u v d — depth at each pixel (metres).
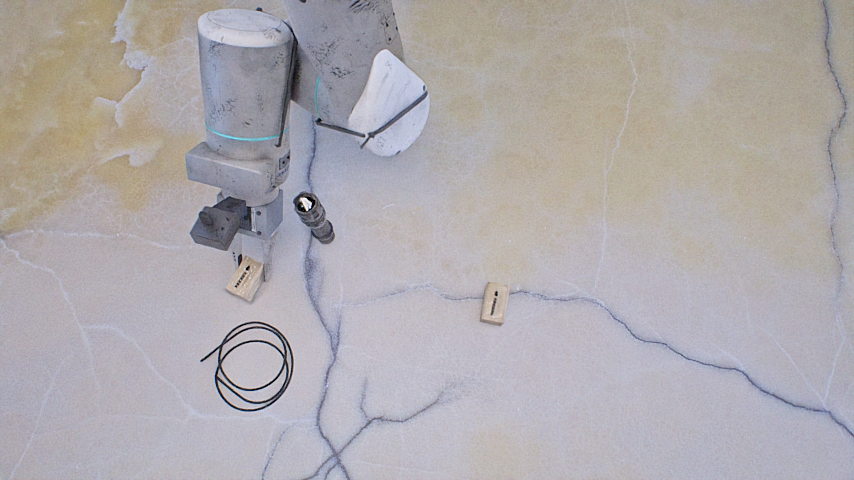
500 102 0.923
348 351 0.821
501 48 0.949
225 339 0.822
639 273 0.849
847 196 0.880
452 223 0.870
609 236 0.864
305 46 0.564
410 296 0.841
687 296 0.840
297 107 0.922
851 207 0.876
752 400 0.802
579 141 0.905
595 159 0.897
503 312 0.797
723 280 0.846
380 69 0.578
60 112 0.920
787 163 0.895
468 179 0.889
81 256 0.858
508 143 0.905
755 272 0.849
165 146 0.904
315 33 0.540
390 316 0.834
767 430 0.791
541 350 0.820
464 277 0.848
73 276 0.850
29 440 0.790
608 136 0.907
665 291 0.842
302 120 0.916
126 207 0.878
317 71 0.590
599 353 0.819
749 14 0.965
